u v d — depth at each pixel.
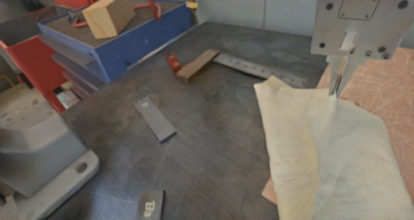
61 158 0.331
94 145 0.396
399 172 0.251
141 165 0.343
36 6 2.687
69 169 0.342
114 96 0.516
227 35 0.690
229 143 0.349
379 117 0.337
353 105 0.329
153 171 0.331
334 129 0.302
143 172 0.332
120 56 0.664
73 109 0.501
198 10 0.832
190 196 0.290
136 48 0.702
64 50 0.748
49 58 1.136
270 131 0.324
